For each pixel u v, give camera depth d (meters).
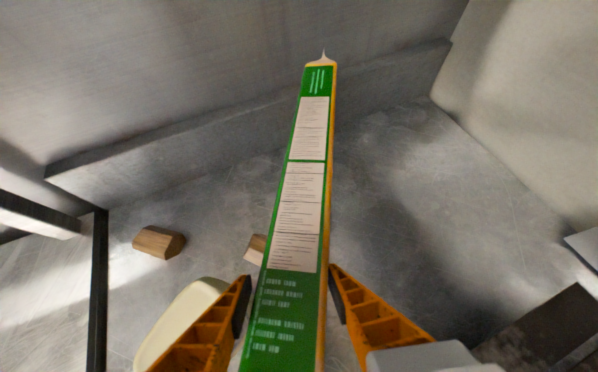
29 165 0.276
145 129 0.298
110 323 0.279
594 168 0.280
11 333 0.280
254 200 0.353
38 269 0.318
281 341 0.083
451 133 0.396
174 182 0.365
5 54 0.193
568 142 0.294
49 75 0.216
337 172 0.370
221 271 0.302
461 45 0.373
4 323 0.286
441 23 0.351
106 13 0.197
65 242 0.336
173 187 0.374
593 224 0.301
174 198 0.363
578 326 0.205
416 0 0.303
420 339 0.060
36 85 0.218
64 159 0.286
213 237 0.327
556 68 0.279
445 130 0.400
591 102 0.262
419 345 0.056
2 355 0.269
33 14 0.181
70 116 0.251
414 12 0.317
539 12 0.275
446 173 0.357
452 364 0.050
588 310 0.211
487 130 0.384
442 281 0.281
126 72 0.239
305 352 0.080
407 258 0.297
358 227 0.321
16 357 0.267
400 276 0.286
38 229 0.299
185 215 0.347
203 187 0.370
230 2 0.226
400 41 0.348
